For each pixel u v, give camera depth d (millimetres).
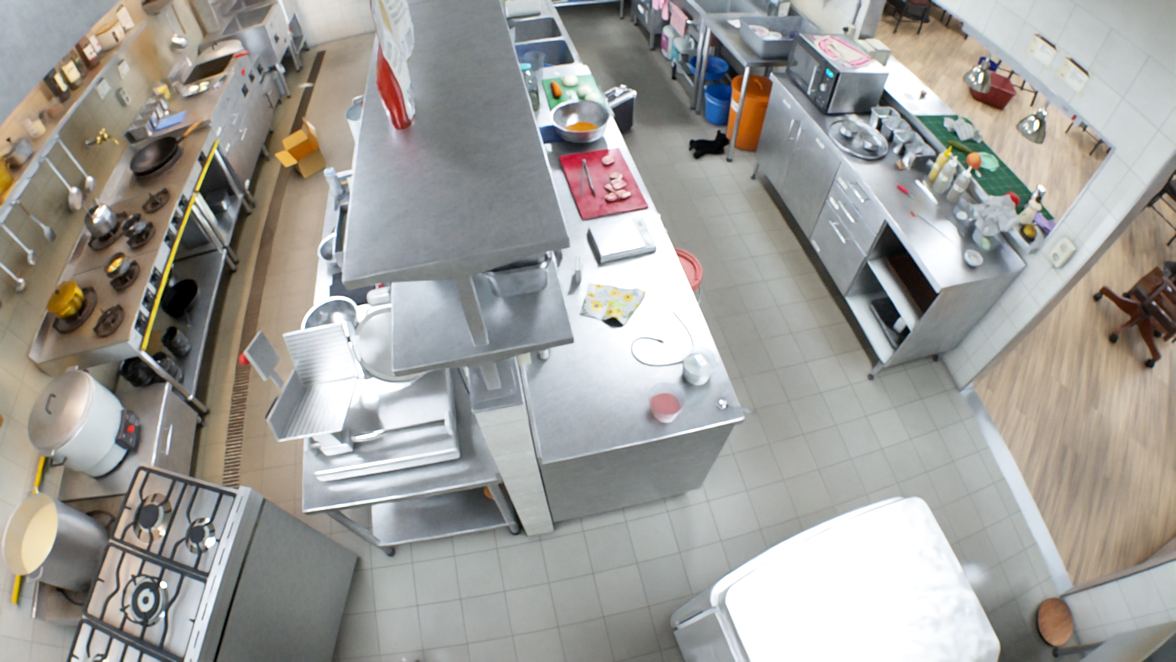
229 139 3304
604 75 4596
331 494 1653
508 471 1647
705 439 1822
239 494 1460
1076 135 4488
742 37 3304
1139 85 1330
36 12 1314
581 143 2589
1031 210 2039
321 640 1882
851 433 2614
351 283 875
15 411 1807
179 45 3472
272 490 2450
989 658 1163
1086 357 2839
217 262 3100
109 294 2187
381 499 1650
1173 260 3415
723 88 4079
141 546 1410
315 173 3881
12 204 1861
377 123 1134
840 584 1319
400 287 1243
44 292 2109
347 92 4595
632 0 5031
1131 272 3305
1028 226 2037
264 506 1543
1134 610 1573
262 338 1497
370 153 1068
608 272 2104
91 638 1186
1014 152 4160
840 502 2408
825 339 2949
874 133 2712
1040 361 2832
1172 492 2246
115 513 1938
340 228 1898
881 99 2881
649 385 1818
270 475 2496
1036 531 2231
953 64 5156
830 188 2824
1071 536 2190
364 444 1669
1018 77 5168
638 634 2103
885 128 2635
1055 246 1893
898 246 2617
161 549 1376
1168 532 2112
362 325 1641
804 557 1370
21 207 1904
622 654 2056
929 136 2519
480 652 2058
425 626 2115
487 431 1389
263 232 3526
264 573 1528
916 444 2561
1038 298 2080
